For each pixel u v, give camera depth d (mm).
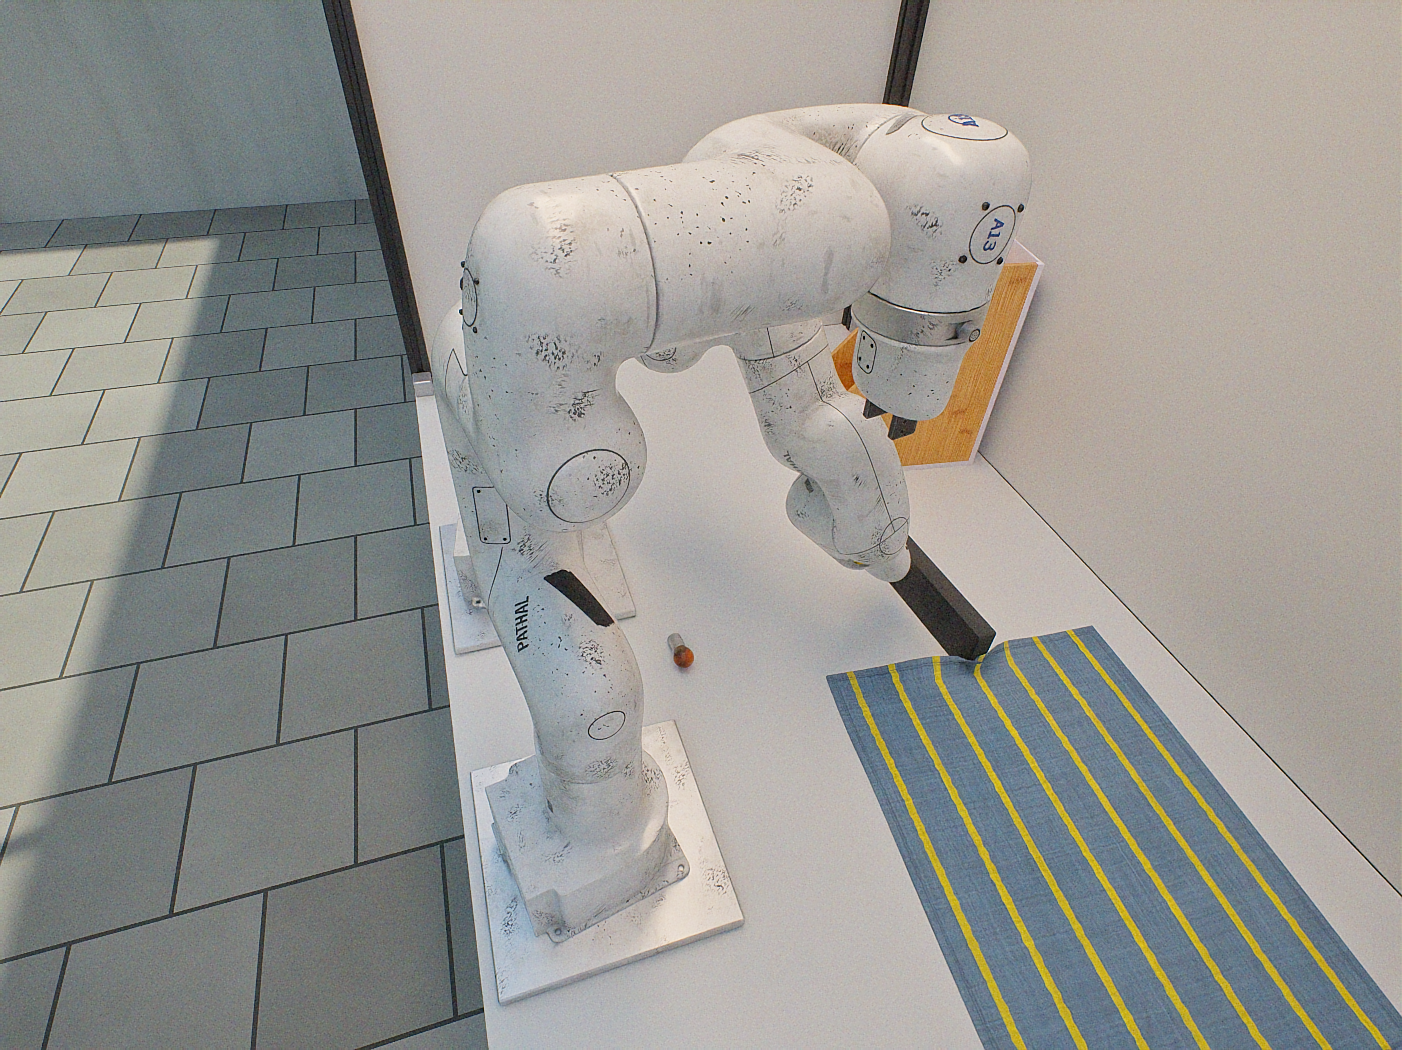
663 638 885
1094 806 753
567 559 566
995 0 975
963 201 380
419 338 1184
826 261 350
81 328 2723
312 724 1613
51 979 1252
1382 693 687
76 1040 1193
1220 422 788
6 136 3138
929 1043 602
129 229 3334
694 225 321
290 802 1487
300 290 2997
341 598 1867
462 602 895
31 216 3339
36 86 3065
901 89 1170
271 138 3419
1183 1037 612
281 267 3133
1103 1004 626
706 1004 616
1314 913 687
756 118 390
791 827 726
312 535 2019
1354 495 680
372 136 988
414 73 983
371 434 2347
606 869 603
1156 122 795
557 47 1013
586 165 1122
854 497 664
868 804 746
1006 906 680
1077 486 993
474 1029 1226
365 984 1266
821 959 643
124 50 3075
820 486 676
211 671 1698
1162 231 811
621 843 618
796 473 1116
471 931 1332
